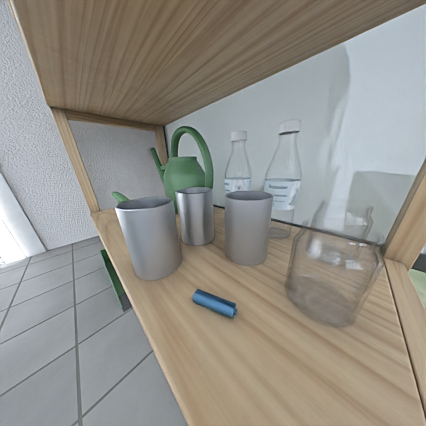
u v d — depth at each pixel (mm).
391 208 235
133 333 236
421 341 119
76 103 370
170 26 176
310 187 307
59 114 399
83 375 190
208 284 182
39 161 437
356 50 215
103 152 541
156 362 200
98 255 453
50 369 197
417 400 89
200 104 405
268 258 227
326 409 87
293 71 273
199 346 120
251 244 197
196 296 152
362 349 114
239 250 206
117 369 194
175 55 222
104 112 435
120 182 604
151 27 176
